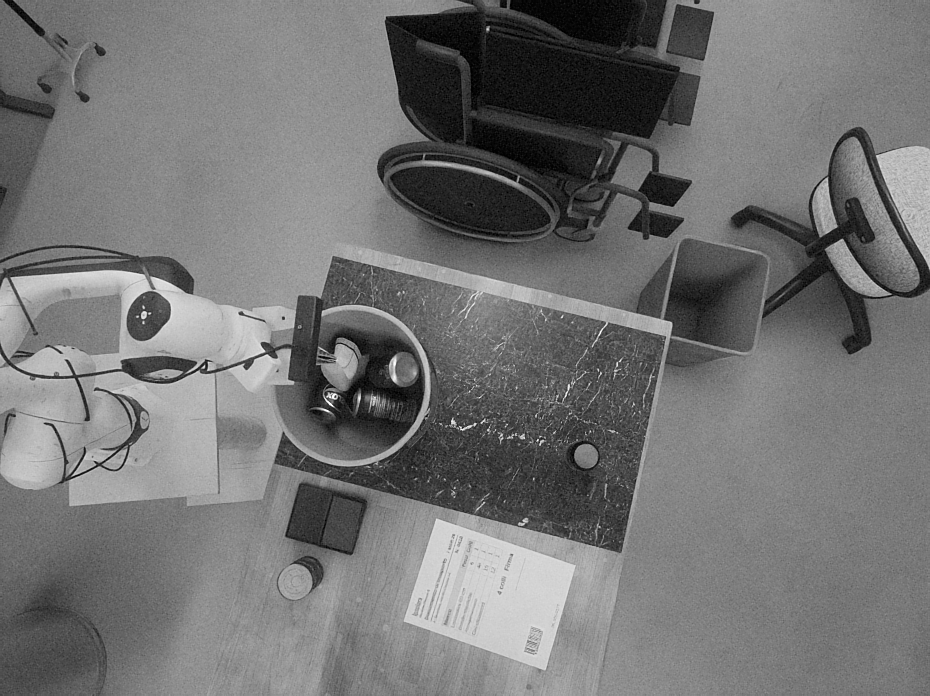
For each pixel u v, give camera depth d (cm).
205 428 149.4
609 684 211.3
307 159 238.2
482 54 164.1
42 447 111.5
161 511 220.7
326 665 129.7
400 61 161.6
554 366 137.7
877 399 223.6
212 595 216.6
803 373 225.2
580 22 183.9
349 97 241.6
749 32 243.6
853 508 218.5
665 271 192.3
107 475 148.1
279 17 246.5
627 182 235.7
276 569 132.4
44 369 111.7
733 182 235.3
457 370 137.8
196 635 214.8
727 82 240.9
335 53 244.1
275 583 132.0
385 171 200.0
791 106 239.2
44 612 209.2
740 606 214.4
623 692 210.9
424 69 158.6
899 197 181.8
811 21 244.0
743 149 237.1
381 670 129.4
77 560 218.6
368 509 134.0
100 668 210.3
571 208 193.4
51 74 236.0
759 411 223.5
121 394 137.8
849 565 215.9
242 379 96.7
